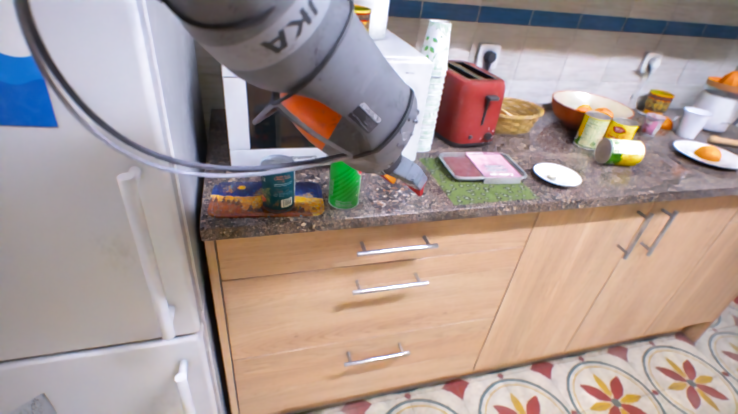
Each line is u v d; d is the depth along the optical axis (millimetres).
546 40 1426
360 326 1120
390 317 1134
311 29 341
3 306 670
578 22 1420
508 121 1275
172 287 742
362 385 1298
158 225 662
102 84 524
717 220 1309
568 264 1222
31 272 648
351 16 374
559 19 1394
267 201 808
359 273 999
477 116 1136
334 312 1057
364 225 861
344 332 1116
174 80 728
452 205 920
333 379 1233
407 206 897
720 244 1404
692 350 1821
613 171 1162
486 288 1179
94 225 632
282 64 353
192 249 794
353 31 382
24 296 670
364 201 896
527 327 1371
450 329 1251
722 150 1346
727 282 1592
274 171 462
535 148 1243
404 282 1064
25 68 490
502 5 1311
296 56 351
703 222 1293
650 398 1595
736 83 1473
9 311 678
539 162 1161
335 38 366
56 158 560
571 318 1418
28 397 801
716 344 1866
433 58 997
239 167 445
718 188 1141
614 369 1692
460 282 1129
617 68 1579
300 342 1090
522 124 1297
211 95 1227
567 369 1668
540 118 1479
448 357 1343
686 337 1883
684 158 1300
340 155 492
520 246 1110
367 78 403
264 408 1222
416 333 1213
